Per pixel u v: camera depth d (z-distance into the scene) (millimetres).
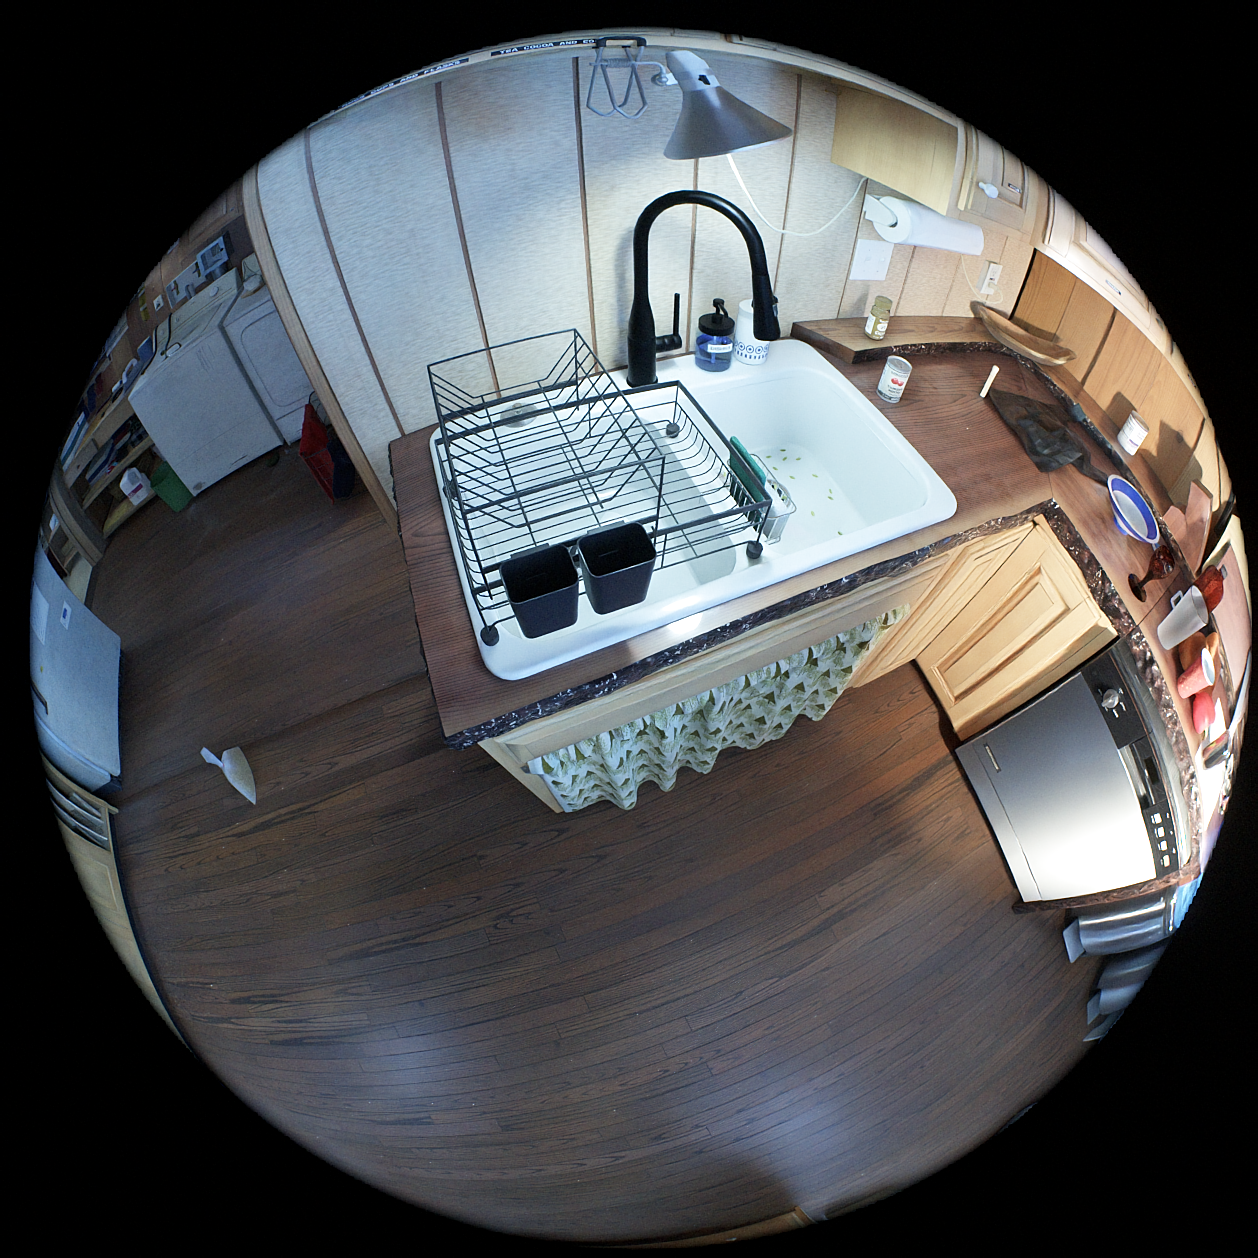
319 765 1539
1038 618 989
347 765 1543
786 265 865
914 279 965
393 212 521
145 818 1378
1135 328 664
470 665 683
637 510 1051
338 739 1583
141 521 2169
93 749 1174
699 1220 782
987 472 856
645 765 1295
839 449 1028
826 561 744
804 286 926
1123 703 749
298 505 2083
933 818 1442
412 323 712
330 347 671
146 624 1813
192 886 1284
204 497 2184
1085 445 882
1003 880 1321
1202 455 611
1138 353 715
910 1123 933
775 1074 1103
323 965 1227
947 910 1300
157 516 2166
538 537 1024
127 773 1458
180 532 2078
